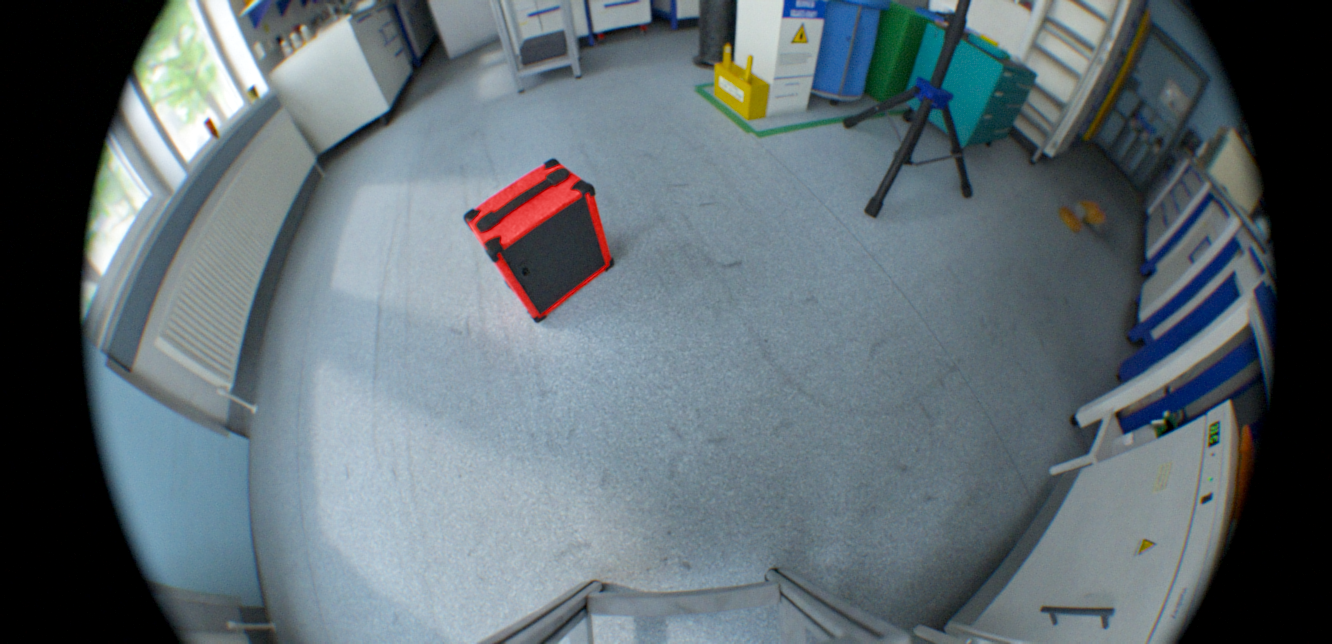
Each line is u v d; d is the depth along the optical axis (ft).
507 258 2.229
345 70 4.155
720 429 2.426
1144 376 1.204
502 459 2.312
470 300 3.062
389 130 5.602
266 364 2.666
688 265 3.181
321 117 4.498
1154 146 3.884
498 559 1.917
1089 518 0.981
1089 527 0.922
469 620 1.633
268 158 3.078
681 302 2.981
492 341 2.830
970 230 3.436
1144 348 1.802
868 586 1.750
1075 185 4.422
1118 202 4.433
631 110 4.761
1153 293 2.030
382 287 3.212
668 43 6.573
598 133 4.441
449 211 3.784
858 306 2.913
